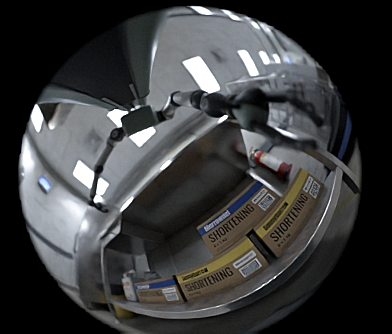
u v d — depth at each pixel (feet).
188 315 0.267
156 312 0.319
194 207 2.705
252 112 0.388
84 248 1.604
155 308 0.427
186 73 5.366
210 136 1.779
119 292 0.948
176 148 7.415
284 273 0.241
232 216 1.195
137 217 2.090
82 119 3.862
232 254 0.864
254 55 4.491
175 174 1.914
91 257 1.600
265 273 0.439
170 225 2.748
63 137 3.294
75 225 4.040
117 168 7.430
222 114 0.728
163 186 1.945
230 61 5.195
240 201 1.269
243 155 2.432
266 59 4.603
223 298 0.405
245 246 0.845
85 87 0.195
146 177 7.431
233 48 3.926
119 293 0.915
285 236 0.624
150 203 2.032
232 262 0.798
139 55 0.211
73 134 3.903
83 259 1.220
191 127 8.337
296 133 2.415
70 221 3.725
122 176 7.991
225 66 5.559
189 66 4.828
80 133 4.303
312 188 0.627
